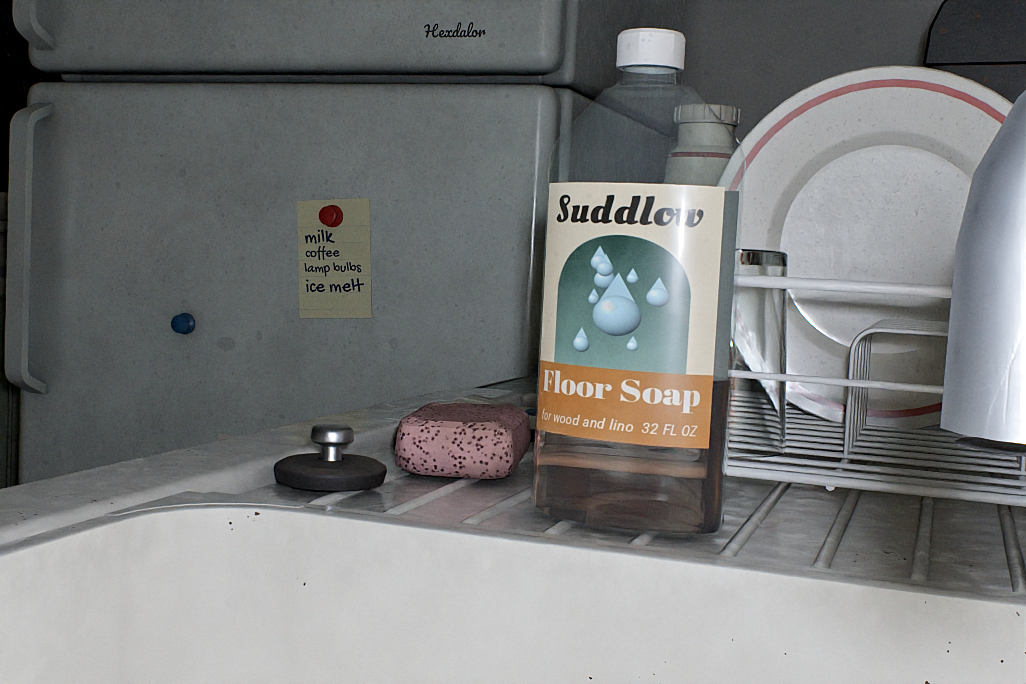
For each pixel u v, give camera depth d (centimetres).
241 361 154.5
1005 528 66.5
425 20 144.4
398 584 57.4
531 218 141.6
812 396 89.7
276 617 59.3
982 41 112.5
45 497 57.4
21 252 158.6
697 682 53.0
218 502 59.9
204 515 58.9
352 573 58.2
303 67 150.8
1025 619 48.9
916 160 87.0
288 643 59.2
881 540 63.0
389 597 57.6
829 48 199.5
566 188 61.8
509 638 55.7
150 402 159.1
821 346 89.9
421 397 103.4
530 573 55.4
